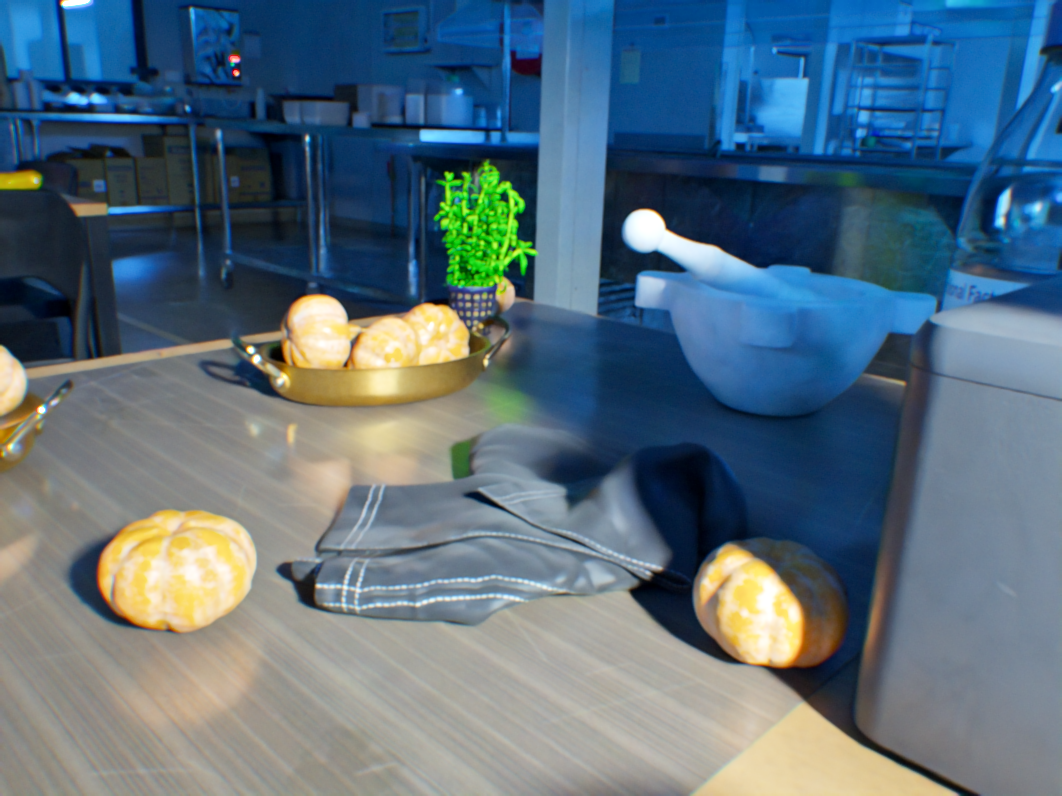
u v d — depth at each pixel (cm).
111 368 72.7
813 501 51.2
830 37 585.3
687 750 30.3
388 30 693.4
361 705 32.0
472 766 29.2
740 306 60.3
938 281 227.2
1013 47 398.0
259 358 62.5
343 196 794.3
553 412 65.4
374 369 62.6
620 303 353.4
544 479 51.0
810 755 30.4
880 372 84.6
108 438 57.2
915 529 27.8
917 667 28.6
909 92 729.8
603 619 38.2
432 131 354.4
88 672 33.4
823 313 59.2
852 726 31.9
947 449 26.7
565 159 204.3
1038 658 25.9
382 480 52.1
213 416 62.1
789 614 33.0
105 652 34.6
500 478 46.8
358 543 42.9
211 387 68.6
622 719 31.8
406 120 381.5
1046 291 31.9
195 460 54.1
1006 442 25.4
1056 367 24.2
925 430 27.1
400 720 31.3
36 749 29.3
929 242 227.0
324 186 793.1
